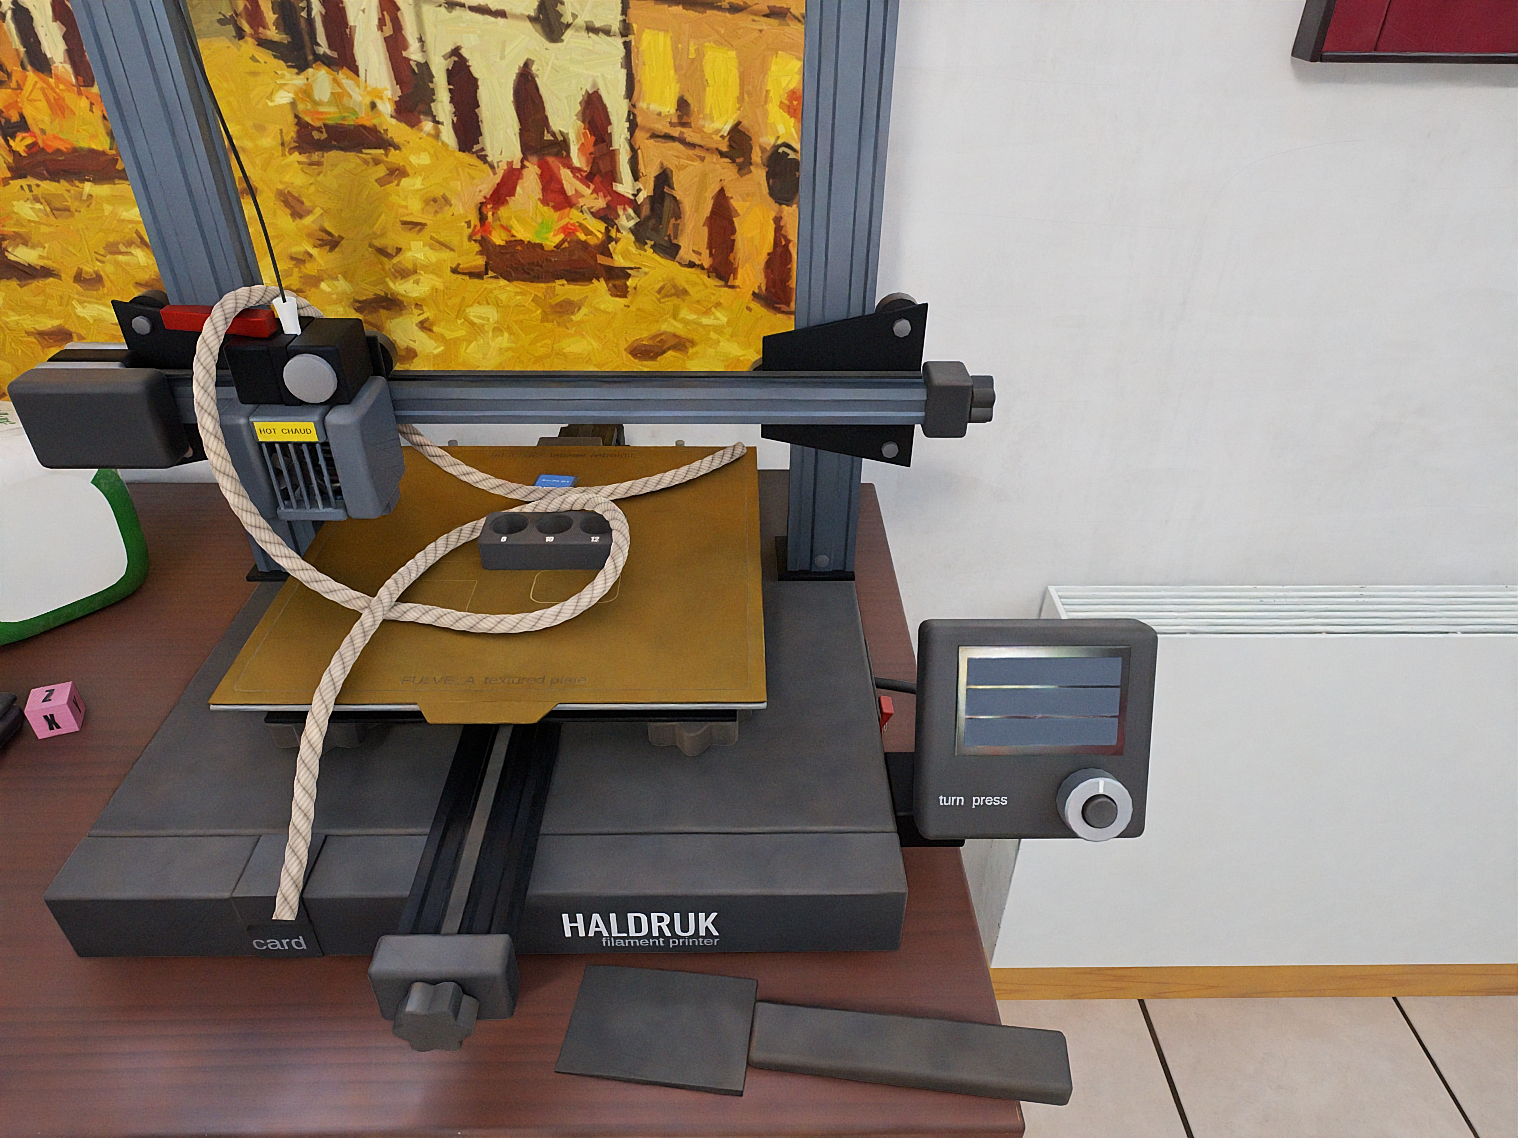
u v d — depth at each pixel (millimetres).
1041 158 679
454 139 647
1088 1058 1163
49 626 609
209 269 479
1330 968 1193
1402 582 888
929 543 856
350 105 634
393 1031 339
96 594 622
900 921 414
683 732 440
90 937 412
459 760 434
